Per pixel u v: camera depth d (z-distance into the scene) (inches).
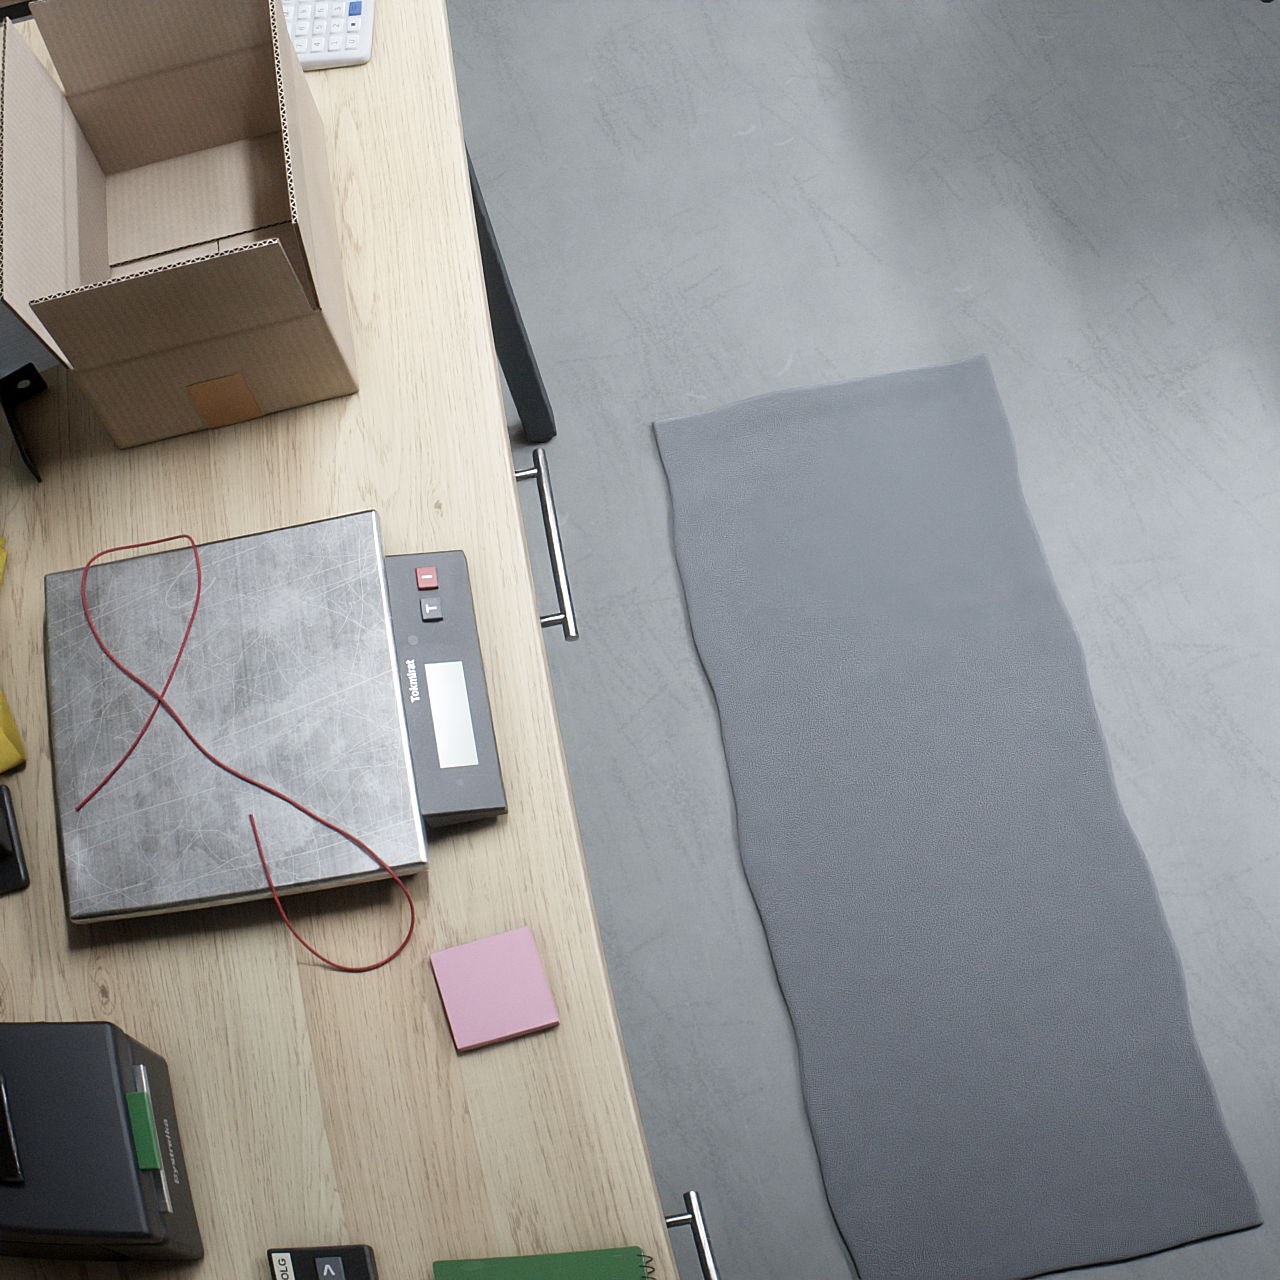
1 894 53.51
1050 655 95.52
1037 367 105.67
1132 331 106.81
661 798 91.93
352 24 73.02
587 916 53.67
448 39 73.75
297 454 62.86
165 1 64.50
